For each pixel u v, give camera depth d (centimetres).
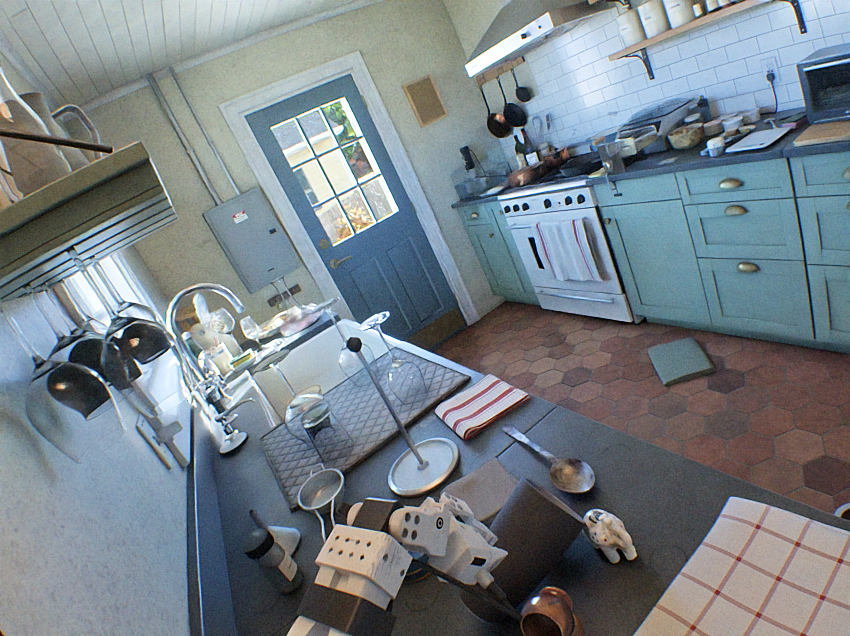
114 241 65.4
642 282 237.8
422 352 124.9
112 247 71.4
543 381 253.6
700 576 43.3
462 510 38.6
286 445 109.0
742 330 210.2
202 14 208.1
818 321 167.5
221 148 269.7
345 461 91.7
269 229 278.9
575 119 289.5
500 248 329.1
